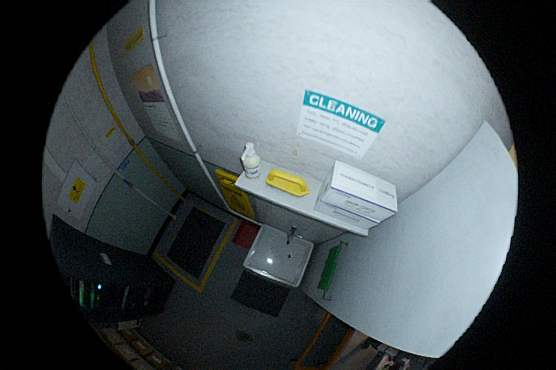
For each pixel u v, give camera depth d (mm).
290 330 1080
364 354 403
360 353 421
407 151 286
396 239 370
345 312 397
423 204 296
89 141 341
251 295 1308
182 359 505
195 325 960
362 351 431
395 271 298
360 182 359
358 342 501
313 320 1158
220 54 260
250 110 403
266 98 350
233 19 166
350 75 220
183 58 277
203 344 805
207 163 836
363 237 608
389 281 298
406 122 232
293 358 817
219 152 673
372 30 115
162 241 1492
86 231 374
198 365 520
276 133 445
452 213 168
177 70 321
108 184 658
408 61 126
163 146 941
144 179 1104
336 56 198
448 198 195
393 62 148
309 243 1325
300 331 1072
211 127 535
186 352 629
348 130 331
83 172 328
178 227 1640
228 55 260
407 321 132
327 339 982
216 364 622
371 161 375
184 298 1146
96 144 440
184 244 1530
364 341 495
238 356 784
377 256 432
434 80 114
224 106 420
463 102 85
